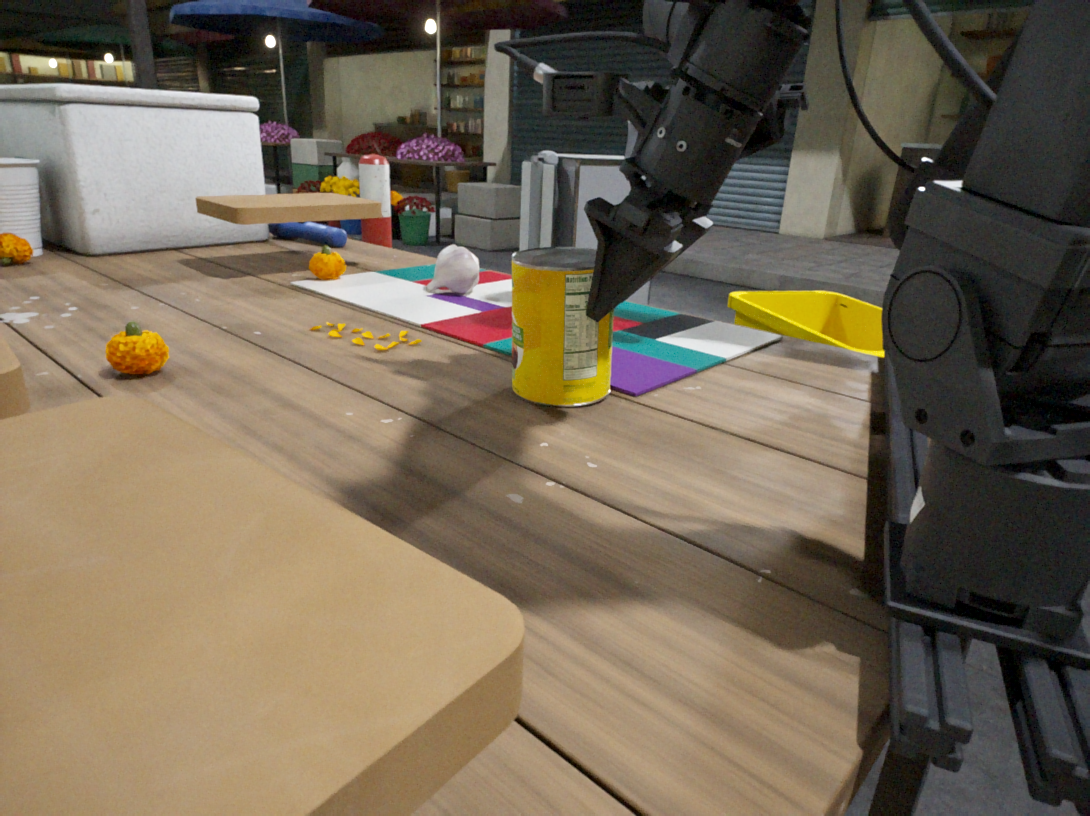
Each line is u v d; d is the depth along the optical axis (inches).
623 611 11.60
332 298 31.66
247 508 7.29
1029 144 8.74
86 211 37.73
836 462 17.39
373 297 31.53
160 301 30.16
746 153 22.18
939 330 9.52
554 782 8.49
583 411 19.94
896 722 9.17
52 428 8.94
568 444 17.78
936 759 8.82
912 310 9.94
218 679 5.04
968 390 9.14
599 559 13.00
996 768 46.54
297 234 46.08
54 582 6.01
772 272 191.16
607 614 11.51
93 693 4.88
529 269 18.86
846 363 25.37
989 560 9.77
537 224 123.93
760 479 16.36
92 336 24.78
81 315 27.31
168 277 34.46
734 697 9.90
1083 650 9.53
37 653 5.22
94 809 4.06
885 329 10.93
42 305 28.49
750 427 19.31
